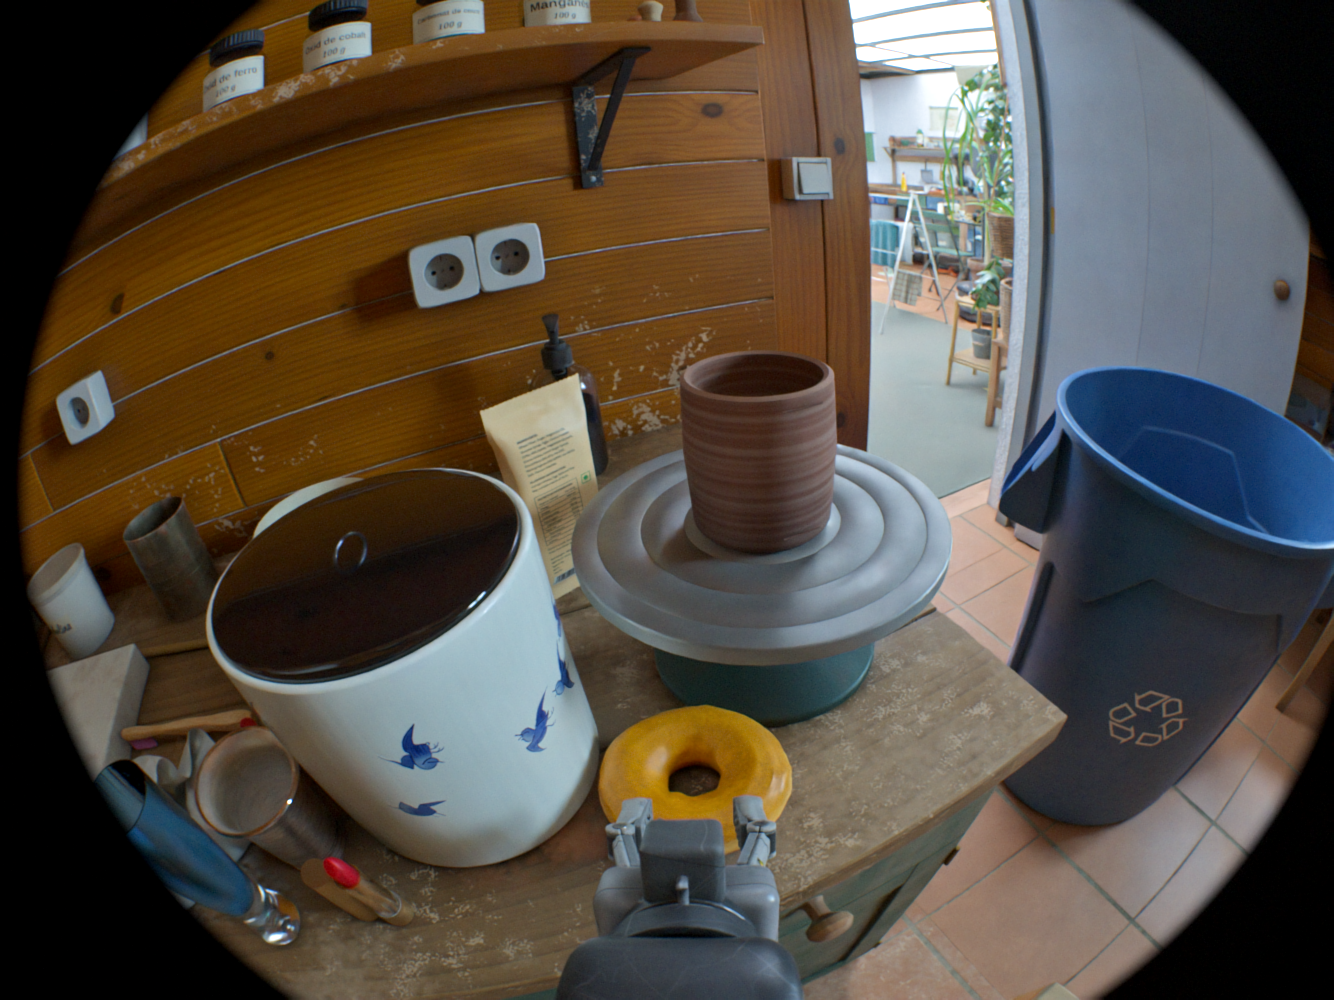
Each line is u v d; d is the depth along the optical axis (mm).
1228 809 741
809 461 300
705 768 330
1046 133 1149
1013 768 314
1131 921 624
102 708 289
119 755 269
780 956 99
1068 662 797
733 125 605
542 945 225
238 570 239
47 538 412
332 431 579
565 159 554
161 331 429
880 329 3677
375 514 277
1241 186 718
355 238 500
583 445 428
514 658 234
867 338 968
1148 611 631
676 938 121
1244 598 499
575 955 100
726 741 308
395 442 619
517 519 265
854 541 331
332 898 202
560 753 275
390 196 495
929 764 312
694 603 298
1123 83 840
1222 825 714
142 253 377
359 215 490
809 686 363
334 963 190
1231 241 813
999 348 2243
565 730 279
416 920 230
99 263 347
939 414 2574
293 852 225
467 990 194
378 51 403
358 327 545
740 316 730
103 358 396
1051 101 1043
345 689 180
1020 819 930
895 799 294
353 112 382
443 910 239
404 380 594
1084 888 738
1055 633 831
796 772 321
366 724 190
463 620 209
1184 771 761
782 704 355
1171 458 958
